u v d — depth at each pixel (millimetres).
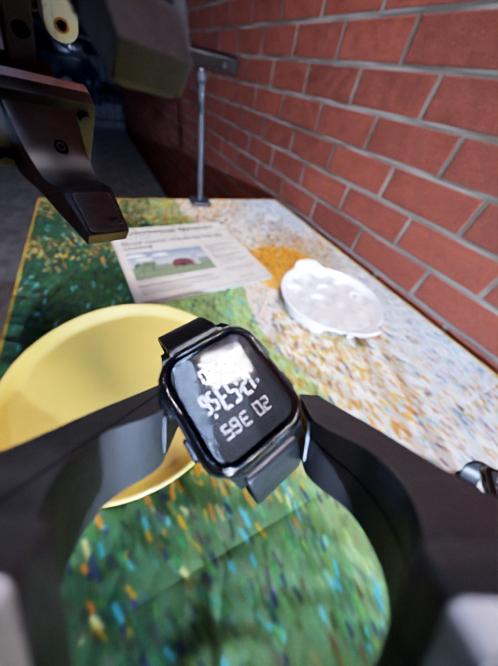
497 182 418
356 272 617
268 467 78
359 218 667
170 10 51
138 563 203
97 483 64
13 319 354
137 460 73
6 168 2597
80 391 285
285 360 380
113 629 178
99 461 64
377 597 211
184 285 456
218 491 246
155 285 443
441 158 479
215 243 589
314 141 747
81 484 59
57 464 52
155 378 312
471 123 431
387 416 338
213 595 197
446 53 440
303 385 352
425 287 556
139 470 75
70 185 107
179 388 79
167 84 59
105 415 72
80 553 202
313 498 255
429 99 476
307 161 789
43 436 60
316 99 707
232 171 1255
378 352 425
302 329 436
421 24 462
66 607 181
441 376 408
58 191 104
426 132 492
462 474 282
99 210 108
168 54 53
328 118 686
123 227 113
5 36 94
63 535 53
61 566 52
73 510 56
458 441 328
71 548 56
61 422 259
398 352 433
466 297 492
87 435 62
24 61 102
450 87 445
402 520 52
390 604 52
